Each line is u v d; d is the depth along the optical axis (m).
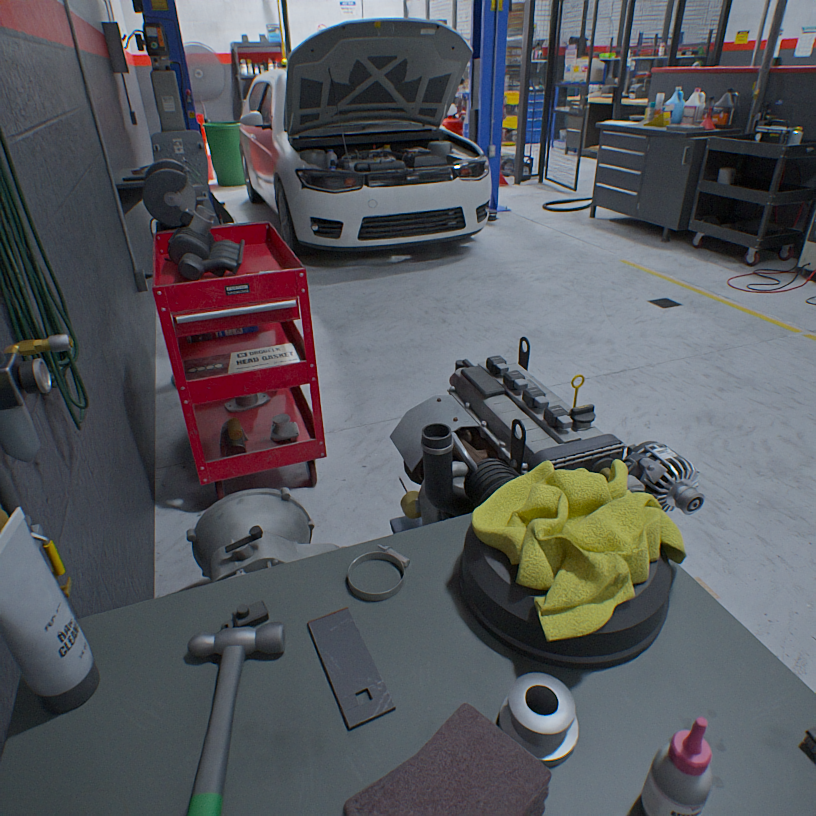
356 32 4.233
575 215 6.290
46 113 1.719
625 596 0.614
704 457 2.424
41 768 0.554
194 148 5.040
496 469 1.181
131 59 8.788
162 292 1.741
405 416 1.478
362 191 4.340
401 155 4.939
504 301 4.068
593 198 6.081
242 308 1.831
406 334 3.609
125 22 9.099
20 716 0.600
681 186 4.983
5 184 0.949
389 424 2.706
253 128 6.106
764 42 10.669
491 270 4.686
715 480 2.290
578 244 5.290
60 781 0.544
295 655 0.655
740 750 0.553
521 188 7.717
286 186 4.611
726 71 5.004
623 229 5.720
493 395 1.387
